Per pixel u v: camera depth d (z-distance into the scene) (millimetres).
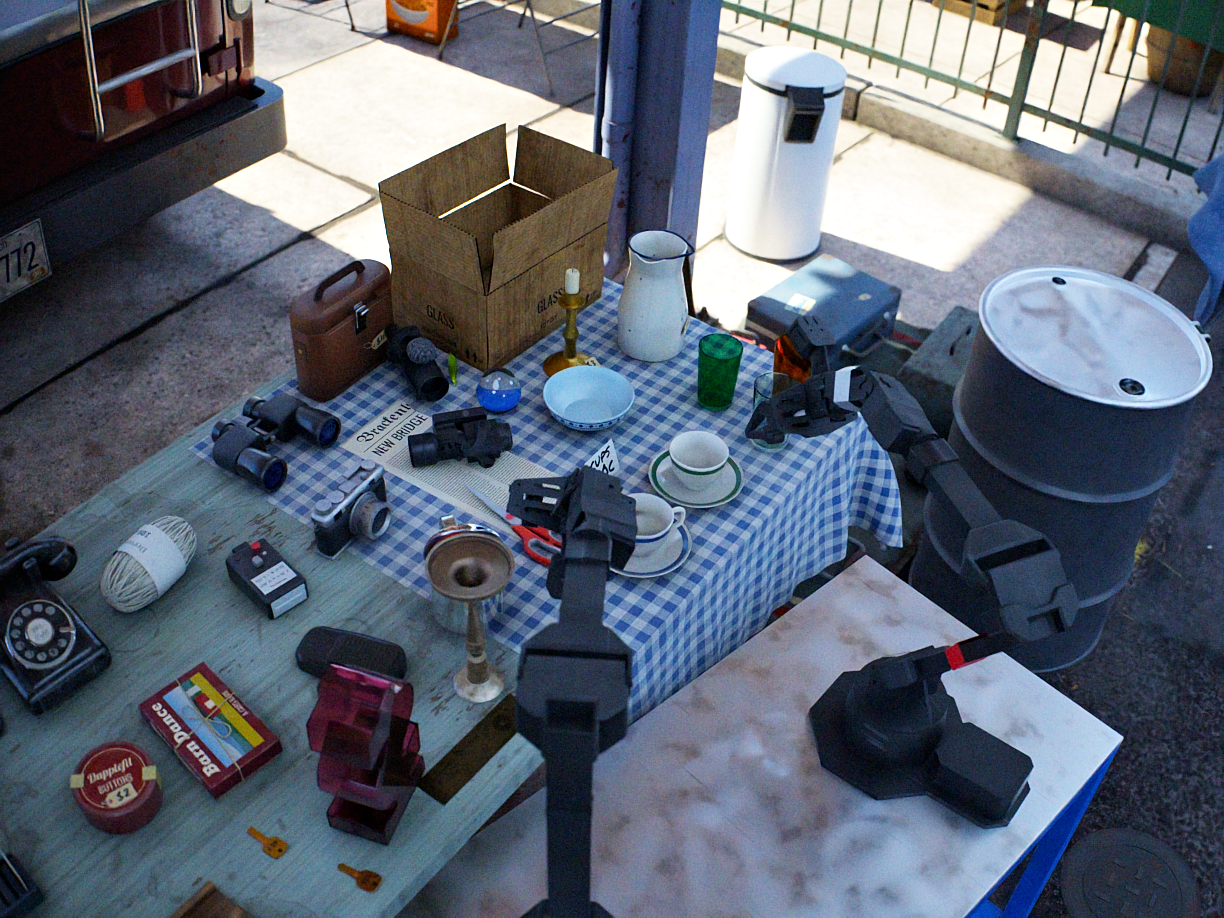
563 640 1065
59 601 1291
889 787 1485
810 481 1833
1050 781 1536
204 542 1507
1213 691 2603
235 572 1436
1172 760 2434
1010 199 4355
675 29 2865
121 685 1304
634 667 1500
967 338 3250
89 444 2666
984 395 2284
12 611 1250
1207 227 3119
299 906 1140
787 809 1449
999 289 2390
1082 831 2267
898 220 4093
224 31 2816
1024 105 4365
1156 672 2627
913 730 1470
